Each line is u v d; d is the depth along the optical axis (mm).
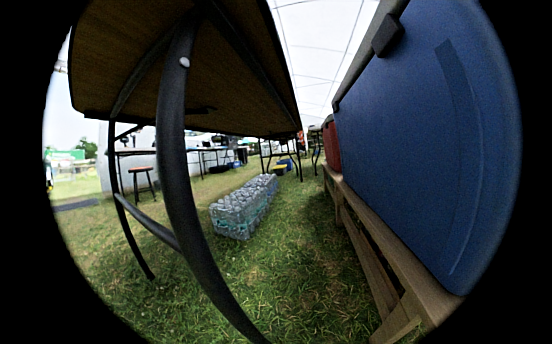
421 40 57
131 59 103
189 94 296
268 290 242
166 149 72
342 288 205
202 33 130
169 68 74
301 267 332
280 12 1725
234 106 471
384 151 181
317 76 3978
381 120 177
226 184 1745
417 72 79
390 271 175
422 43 58
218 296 64
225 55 194
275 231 591
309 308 162
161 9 64
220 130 882
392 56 108
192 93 296
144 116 321
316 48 2575
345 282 226
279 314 157
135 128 238
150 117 349
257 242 504
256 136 1606
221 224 548
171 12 75
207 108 420
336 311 141
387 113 156
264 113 638
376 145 207
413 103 99
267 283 271
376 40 115
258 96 418
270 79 318
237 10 109
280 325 123
